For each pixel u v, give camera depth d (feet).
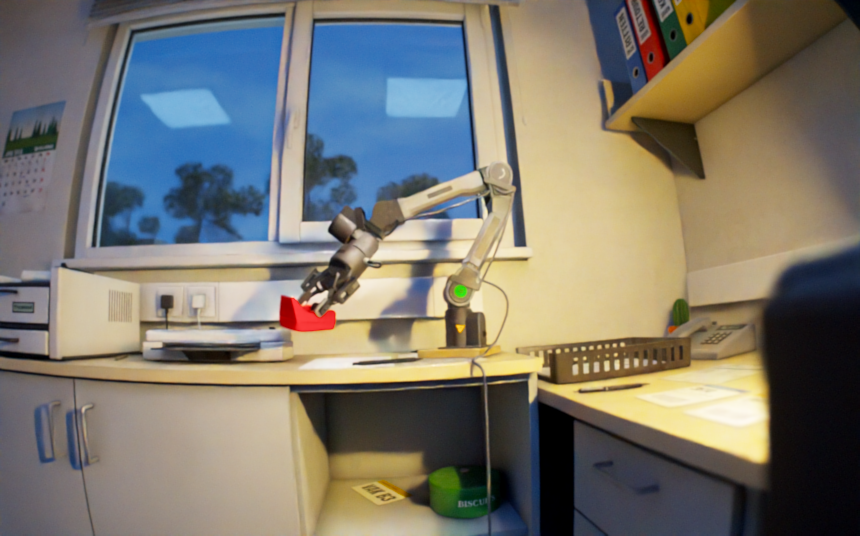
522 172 4.389
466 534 2.520
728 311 3.795
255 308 3.708
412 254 3.920
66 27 4.041
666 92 3.546
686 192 4.423
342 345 3.910
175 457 2.253
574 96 4.626
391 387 2.545
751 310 3.476
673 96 3.609
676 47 3.083
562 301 4.225
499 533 2.529
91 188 3.894
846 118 2.283
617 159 4.563
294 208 4.064
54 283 2.341
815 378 0.405
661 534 1.427
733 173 3.661
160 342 2.820
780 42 2.546
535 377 2.657
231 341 2.893
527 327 4.141
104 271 3.715
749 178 3.450
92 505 2.101
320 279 2.926
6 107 3.784
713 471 1.085
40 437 2.117
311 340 3.883
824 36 2.315
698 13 2.732
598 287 4.295
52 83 3.916
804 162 2.779
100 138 3.987
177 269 3.823
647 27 3.435
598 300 4.273
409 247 4.211
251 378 2.360
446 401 3.902
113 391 2.261
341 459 3.703
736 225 3.668
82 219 3.832
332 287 2.806
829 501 0.353
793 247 2.965
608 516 1.865
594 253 4.348
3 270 3.526
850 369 0.351
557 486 3.924
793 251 2.823
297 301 2.841
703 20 2.720
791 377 0.445
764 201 3.282
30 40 3.950
